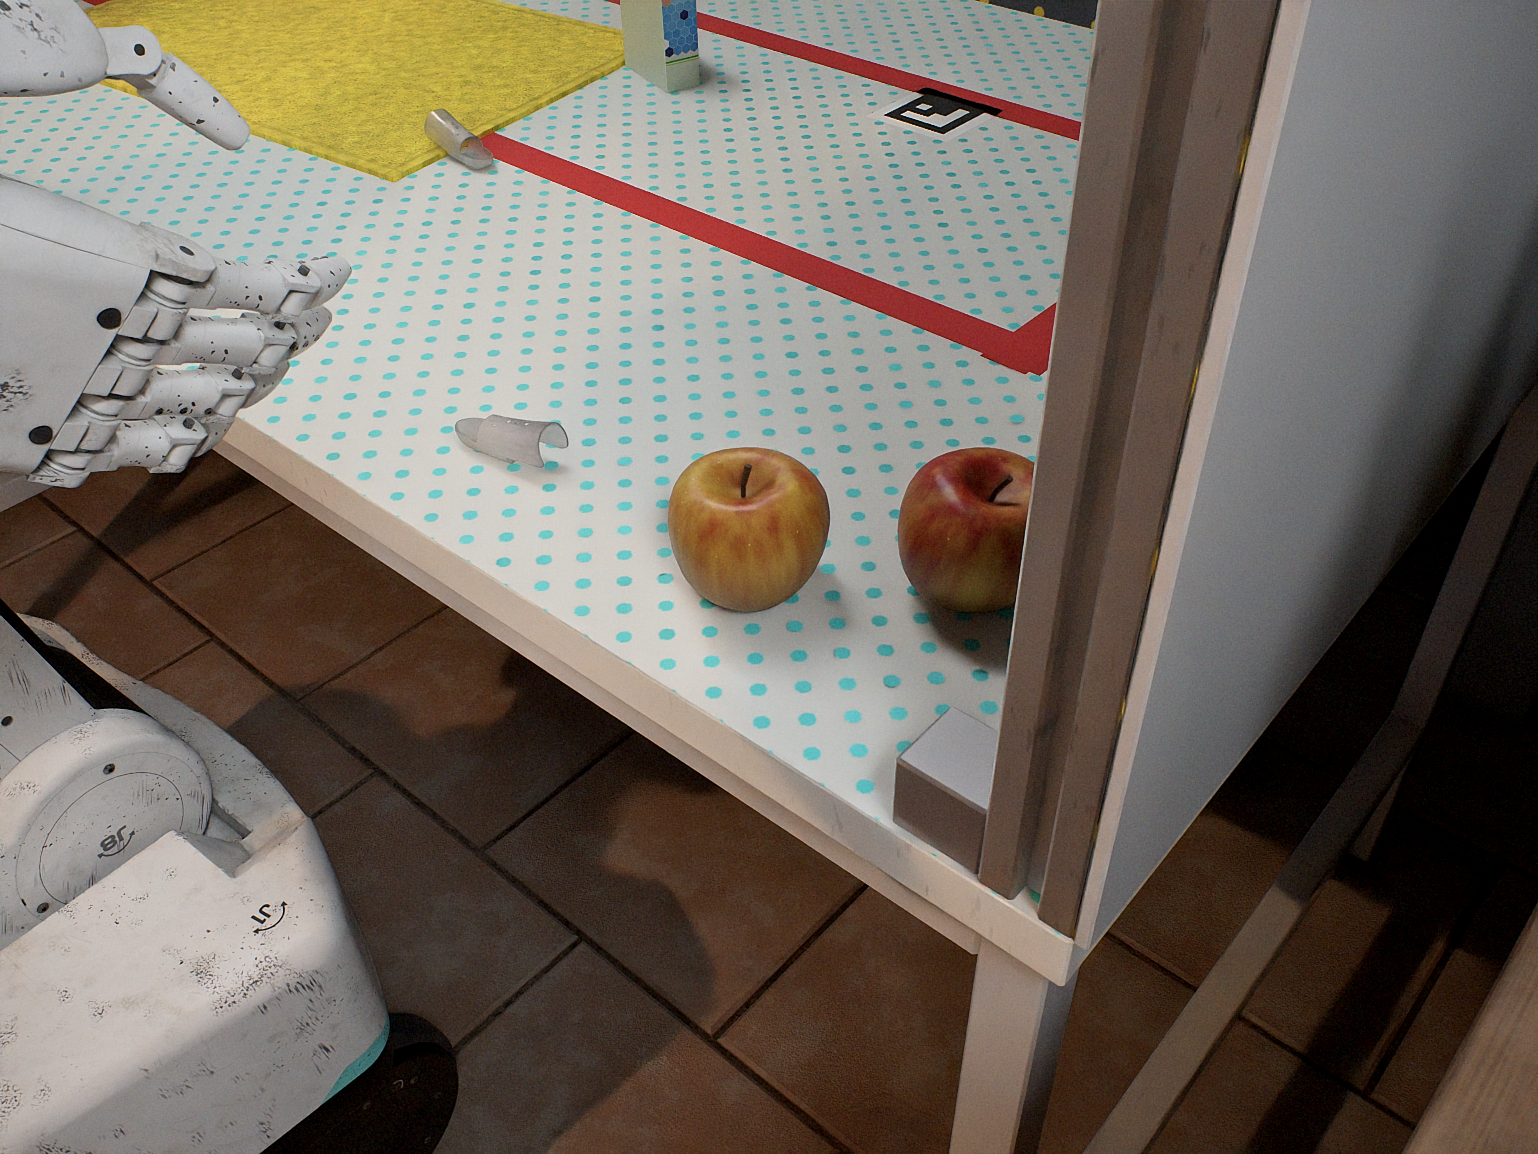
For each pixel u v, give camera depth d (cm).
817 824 54.8
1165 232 31.4
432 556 65.9
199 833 100.9
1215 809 145.3
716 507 56.7
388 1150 109.7
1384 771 120.9
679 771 150.3
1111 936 134.2
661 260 85.7
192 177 96.0
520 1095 121.8
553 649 62.4
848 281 83.3
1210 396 32.6
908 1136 118.4
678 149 98.5
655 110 104.0
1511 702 151.0
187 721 112.7
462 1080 123.0
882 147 98.2
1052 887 46.6
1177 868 139.6
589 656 60.4
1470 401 60.3
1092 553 38.9
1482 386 61.0
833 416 72.3
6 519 186.3
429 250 87.2
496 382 75.3
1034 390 73.9
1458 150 40.3
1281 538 43.6
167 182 95.4
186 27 118.1
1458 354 53.6
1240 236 30.1
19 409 35.3
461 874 140.2
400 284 83.8
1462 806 145.1
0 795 89.4
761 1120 119.7
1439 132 37.9
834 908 136.7
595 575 62.7
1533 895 136.5
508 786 149.0
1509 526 109.6
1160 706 40.7
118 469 194.9
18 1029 85.1
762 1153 117.5
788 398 73.7
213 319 39.2
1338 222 34.2
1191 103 29.3
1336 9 27.9
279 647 166.3
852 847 53.9
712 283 83.4
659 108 104.2
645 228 89.1
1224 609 41.8
